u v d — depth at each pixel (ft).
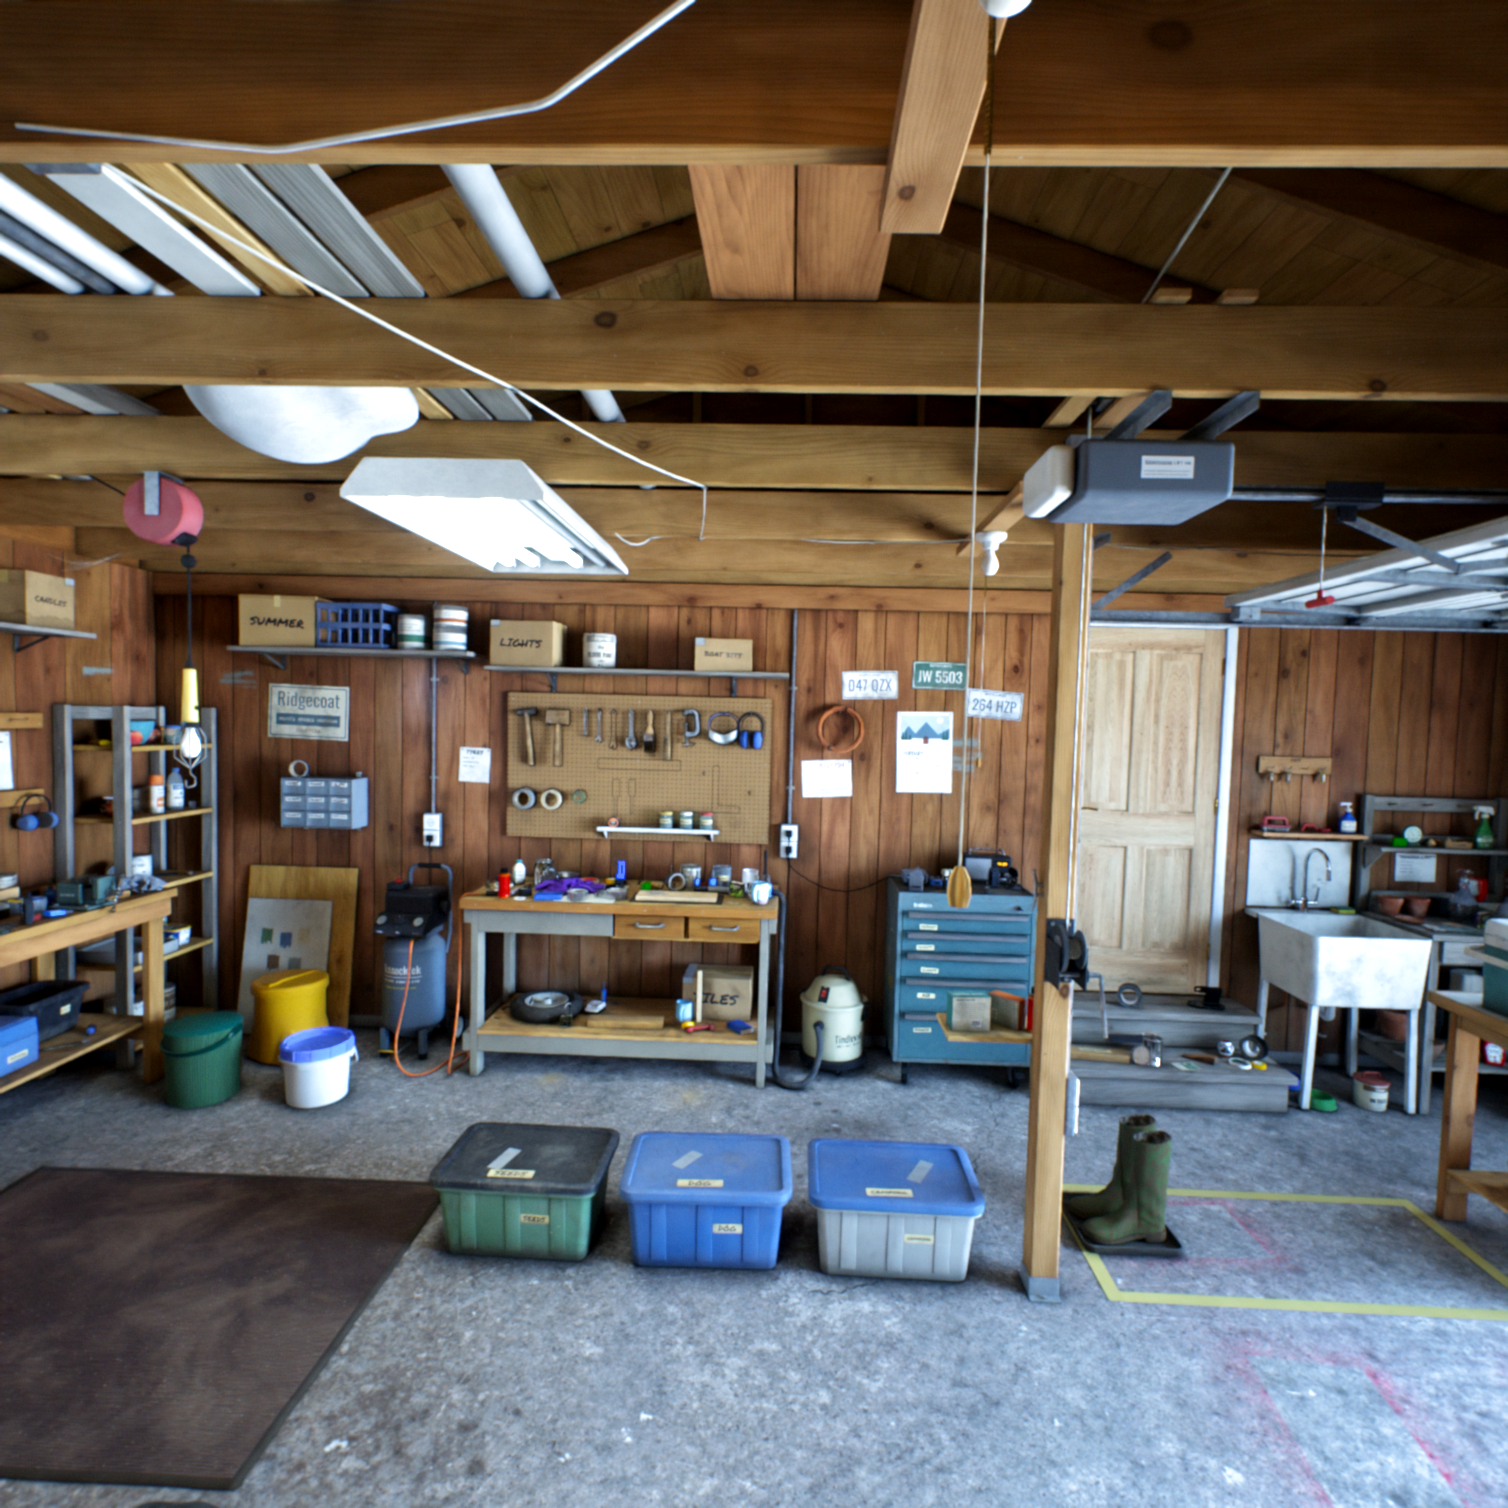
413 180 8.510
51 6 3.530
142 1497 6.178
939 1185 9.039
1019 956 13.312
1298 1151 11.740
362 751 15.176
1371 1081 13.136
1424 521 10.565
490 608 14.960
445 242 9.975
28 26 3.538
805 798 14.920
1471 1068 10.058
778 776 14.921
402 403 7.339
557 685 14.983
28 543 12.897
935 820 14.855
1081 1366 7.685
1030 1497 6.366
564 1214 8.881
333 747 15.192
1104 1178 10.902
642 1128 11.901
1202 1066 13.176
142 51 3.525
